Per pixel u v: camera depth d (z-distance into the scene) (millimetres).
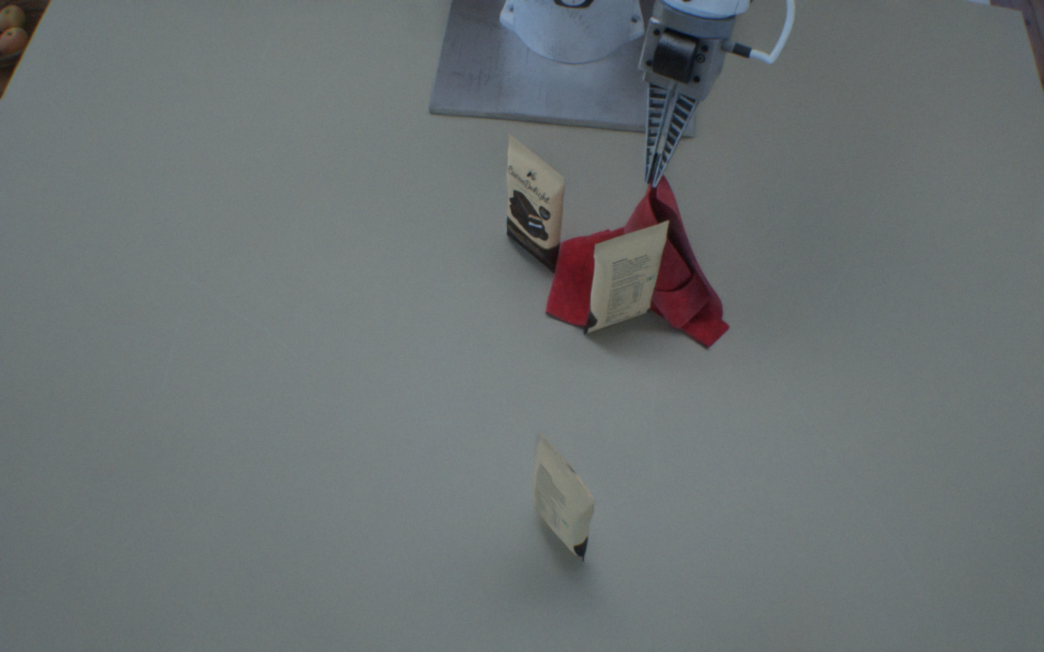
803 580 1010
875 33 1381
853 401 1107
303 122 1284
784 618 991
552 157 1260
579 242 1174
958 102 1323
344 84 1315
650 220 1029
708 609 996
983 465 1070
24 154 1262
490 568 1015
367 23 1369
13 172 1248
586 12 1259
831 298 1169
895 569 1014
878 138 1287
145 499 1041
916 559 1019
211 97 1305
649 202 1068
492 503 1048
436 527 1034
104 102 1303
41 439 1070
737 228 1214
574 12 1257
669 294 1100
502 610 994
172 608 985
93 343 1129
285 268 1179
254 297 1160
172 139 1271
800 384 1116
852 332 1148
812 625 987
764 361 1129
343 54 1341
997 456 1075
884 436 1086
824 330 1149
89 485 1046
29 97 1311
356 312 1152
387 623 986
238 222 1210
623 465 1069
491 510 1044
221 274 1174
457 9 1364
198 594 994
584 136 1277
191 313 1149
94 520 1027
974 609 991
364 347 1131
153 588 995
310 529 1030
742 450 1078
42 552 1007
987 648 970
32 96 1311
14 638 960
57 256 1185
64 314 1146
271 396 1101
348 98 1303
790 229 1214
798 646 977
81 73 1330
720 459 1073
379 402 1100
